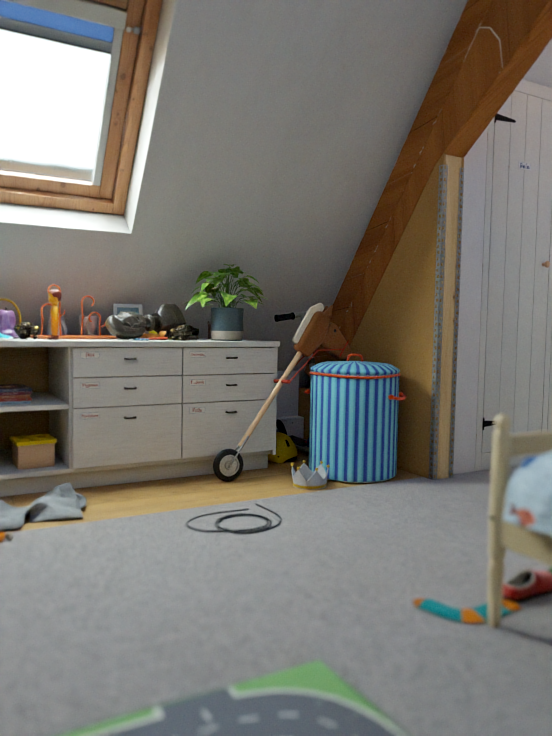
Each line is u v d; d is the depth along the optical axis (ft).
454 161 8.814
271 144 8.739
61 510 6.866
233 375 8.958
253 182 9.039
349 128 9.044
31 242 8.359
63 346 7.750
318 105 8.612
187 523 6.764
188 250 9.401
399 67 8.693
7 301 8.817
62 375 8.319
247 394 9.088
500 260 9.567
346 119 8.926
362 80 8.611
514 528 4.367
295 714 3.458
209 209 9.062
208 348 8.741
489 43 7.939
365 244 10.299
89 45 7.602
